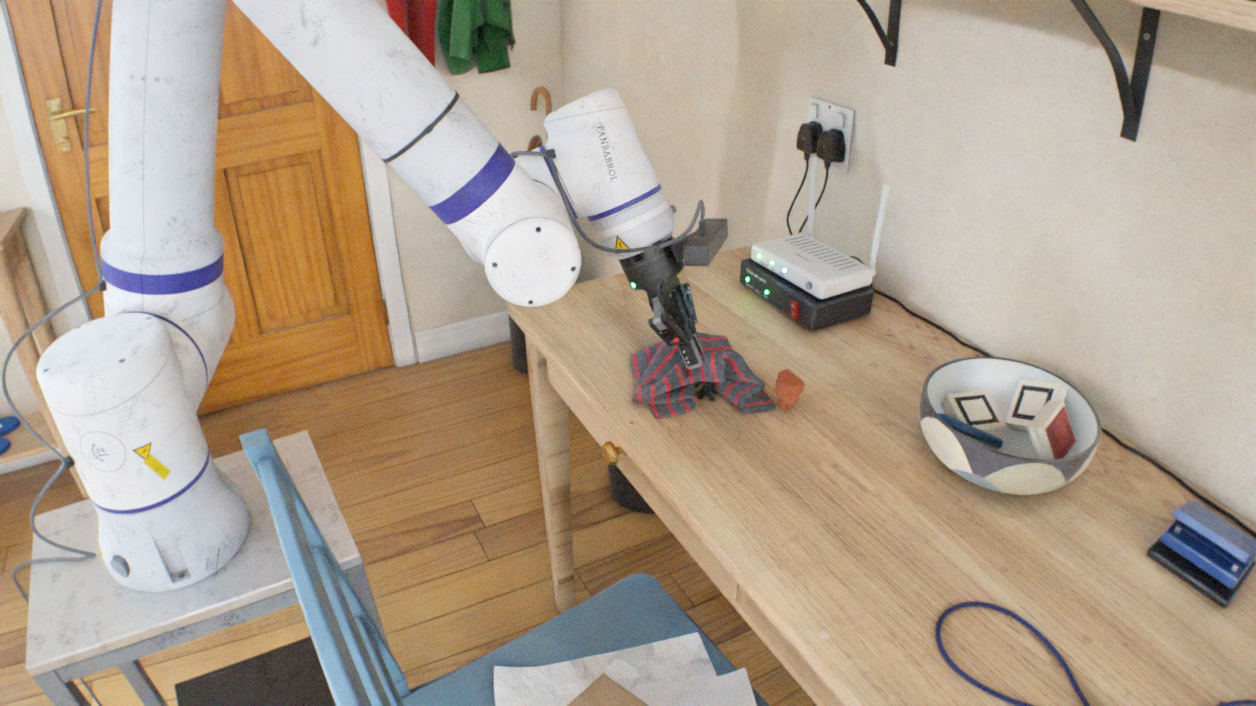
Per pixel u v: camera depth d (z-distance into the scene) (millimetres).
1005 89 989
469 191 725
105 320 772
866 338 1166
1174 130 776
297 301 2262
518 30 2194
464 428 2229
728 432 962
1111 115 850
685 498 856
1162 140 795
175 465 771
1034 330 1054
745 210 1652
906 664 651
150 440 736
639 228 915
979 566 751
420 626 1598
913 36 1110
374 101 662
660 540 1836
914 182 1198
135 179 754
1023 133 983
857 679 640
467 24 1944
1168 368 862
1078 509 817
